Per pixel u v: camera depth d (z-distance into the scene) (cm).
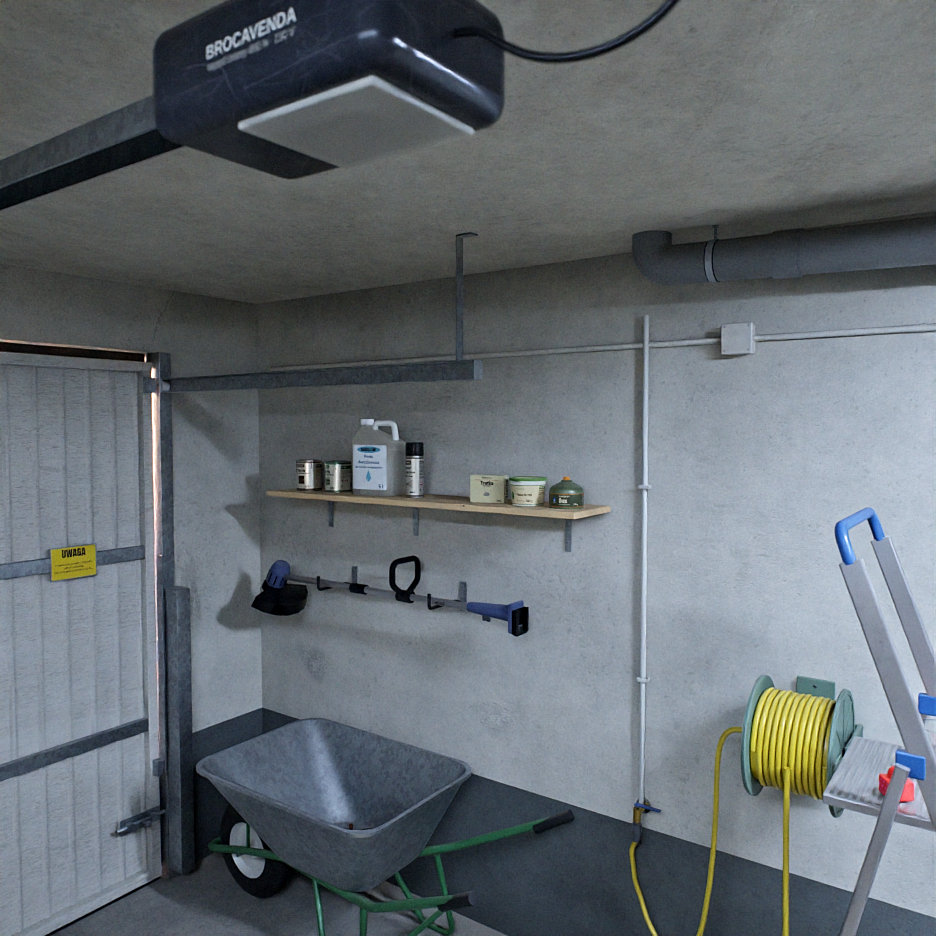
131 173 165.8
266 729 349.7
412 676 299.0
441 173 166.2
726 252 202.8
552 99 128.5
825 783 185.7
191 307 316.5
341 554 318.7
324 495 287.8
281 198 184.4
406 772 288.2
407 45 65.2
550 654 263.3
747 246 199.9
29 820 272.6
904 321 199.4
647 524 241.7
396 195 182.1
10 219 202.4
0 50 111.2
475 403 277.7
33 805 273.6
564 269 255.3
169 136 81.0
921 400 197.8
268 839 263.0
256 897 299.9
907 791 146.5
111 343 289.2
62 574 276.5
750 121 137.6
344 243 230.0
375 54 64.0
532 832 269.8
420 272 273.5
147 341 301.0
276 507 340.7
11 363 260.8
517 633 248.1
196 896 300.4
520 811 272.4
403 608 300.4
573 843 260.6
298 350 329.3
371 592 286.5
